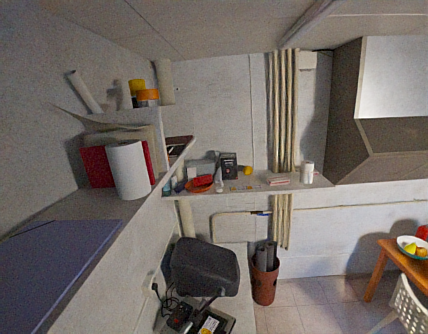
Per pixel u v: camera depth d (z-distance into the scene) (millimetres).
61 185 506
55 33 489
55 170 489
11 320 185
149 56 1091
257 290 1776
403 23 742
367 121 1075
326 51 1235
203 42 940
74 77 505
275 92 1285
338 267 1943
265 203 1699
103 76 715
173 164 716
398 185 1562
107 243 318
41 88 451
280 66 1293
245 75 1330
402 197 1602
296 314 1716
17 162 388
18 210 384
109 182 552
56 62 496
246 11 622
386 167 1119
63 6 453
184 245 1271
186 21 665
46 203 455
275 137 1401
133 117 586
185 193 1298
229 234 1846
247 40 963
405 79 989
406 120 1051
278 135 1474
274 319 1700
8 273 250
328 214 1707
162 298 1165
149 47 921
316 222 1745
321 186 1207
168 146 979
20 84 396
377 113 1071
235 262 1269
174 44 923
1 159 355
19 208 386
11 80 376
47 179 463
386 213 1672
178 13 595
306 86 1330
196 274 1088
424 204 1615
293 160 1456
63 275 245
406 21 719
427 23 732
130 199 467
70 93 549
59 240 320
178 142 1016
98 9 500
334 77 1253
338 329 1537
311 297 1855
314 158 1523
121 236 345
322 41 1034
